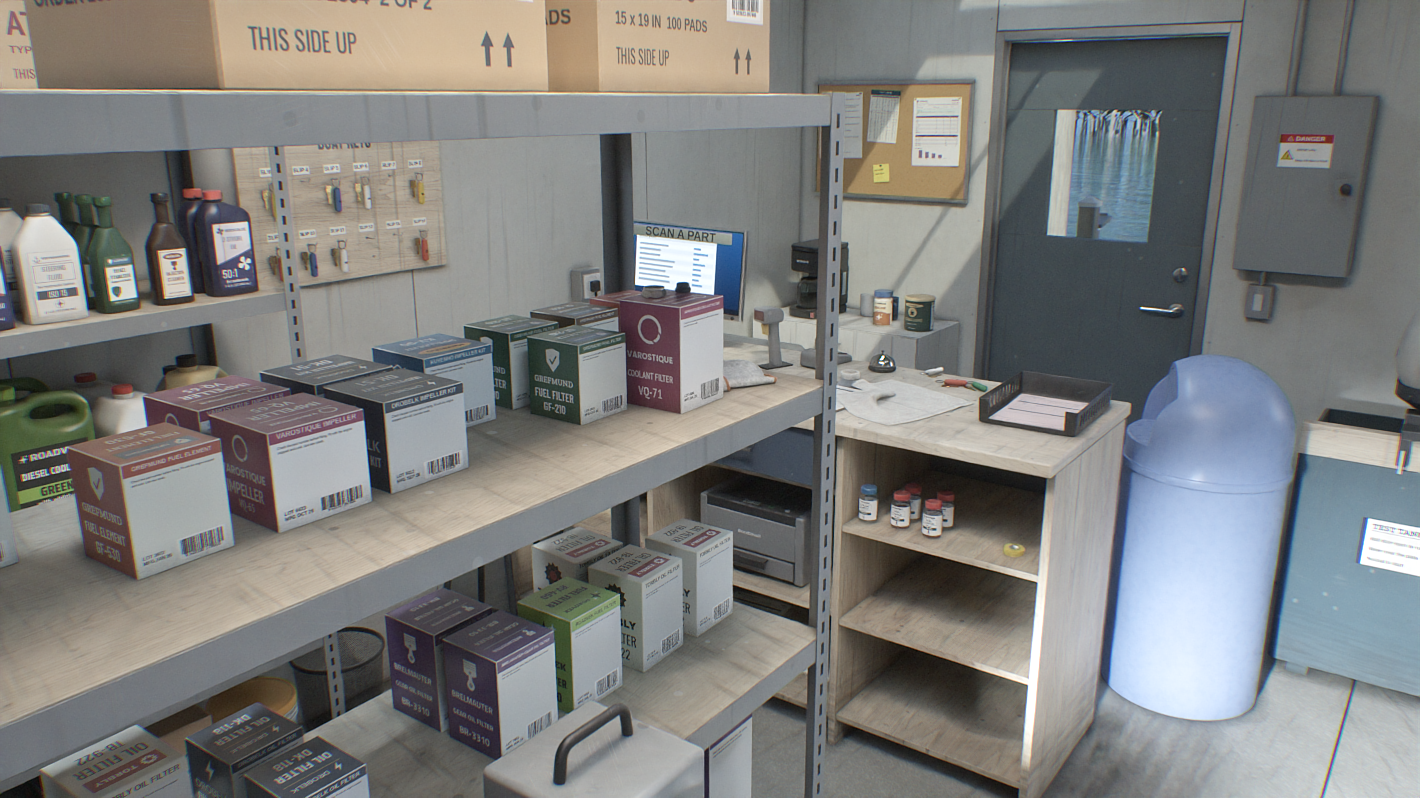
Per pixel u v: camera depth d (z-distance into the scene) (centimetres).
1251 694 321.0
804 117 144.5
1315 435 323.5
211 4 85.1
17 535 105.9
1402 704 326.1
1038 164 431.8
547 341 141.5
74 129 71.4
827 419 163.0
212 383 121.8
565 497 117.4
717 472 353.7
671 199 417.8
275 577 96.5
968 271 454.1
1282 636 342.1
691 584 170.7
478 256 342.6
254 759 124.1
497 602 374.9
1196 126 394.4
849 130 470.9
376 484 118.1
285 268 239.7
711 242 343.3
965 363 464.2
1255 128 368.0
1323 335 380.1
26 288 203.1
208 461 99.7
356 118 88.7
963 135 440.8
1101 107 412.6
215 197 230.5
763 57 151.4
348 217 299.4
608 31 121.2
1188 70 391.8
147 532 95.8
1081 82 415.0
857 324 456.9
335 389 119.2
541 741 108.2
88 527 99.2
